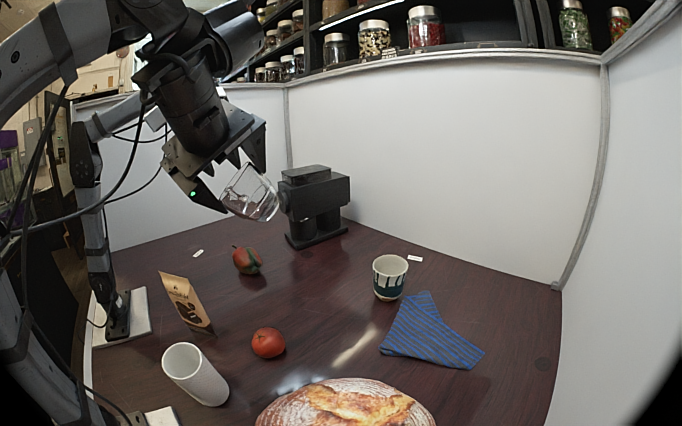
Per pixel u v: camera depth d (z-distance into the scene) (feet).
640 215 0.327
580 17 1.029
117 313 0.906
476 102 1.565
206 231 2.615
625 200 0.490
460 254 1.907
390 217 2.470
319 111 2.966
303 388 0.704
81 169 0.753
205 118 0.586
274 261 2.080
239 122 0.767
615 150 0.652
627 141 0.498
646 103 0.276
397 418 0.465
